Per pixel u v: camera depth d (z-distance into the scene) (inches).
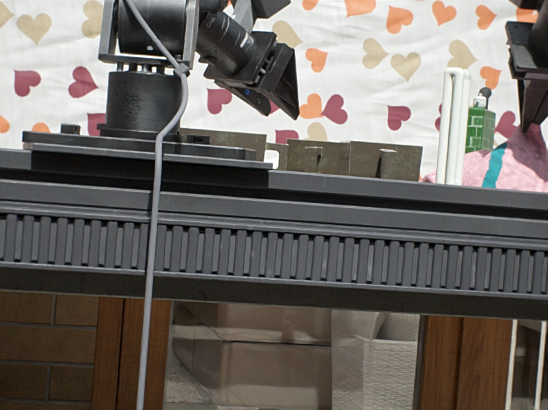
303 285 40.01
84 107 83.45
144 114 42.20
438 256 40.98
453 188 42.73
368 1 87.39
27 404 101.14
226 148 41.63
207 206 40.90
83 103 83.42
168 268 39.17
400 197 42.33
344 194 41.92
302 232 39.89
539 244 42.60
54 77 82.93
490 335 110.07
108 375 103.35
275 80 64.88
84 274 40.05
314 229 40.10
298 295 41.63
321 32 86.75
